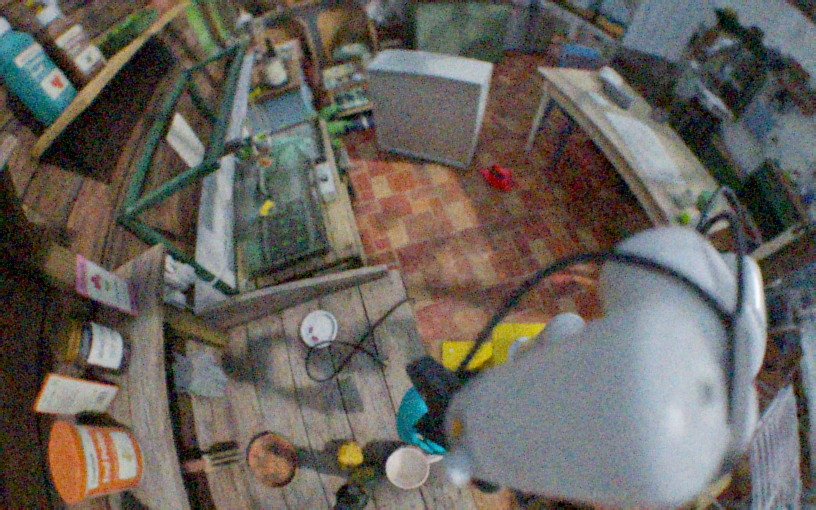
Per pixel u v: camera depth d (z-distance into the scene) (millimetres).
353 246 989
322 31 1951
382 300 799
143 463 272
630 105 1307
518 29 2444
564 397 82
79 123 282
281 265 934
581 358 82
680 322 67
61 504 168
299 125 1181
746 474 1192
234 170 1207
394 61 1423
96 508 230
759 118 1079
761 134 1150
